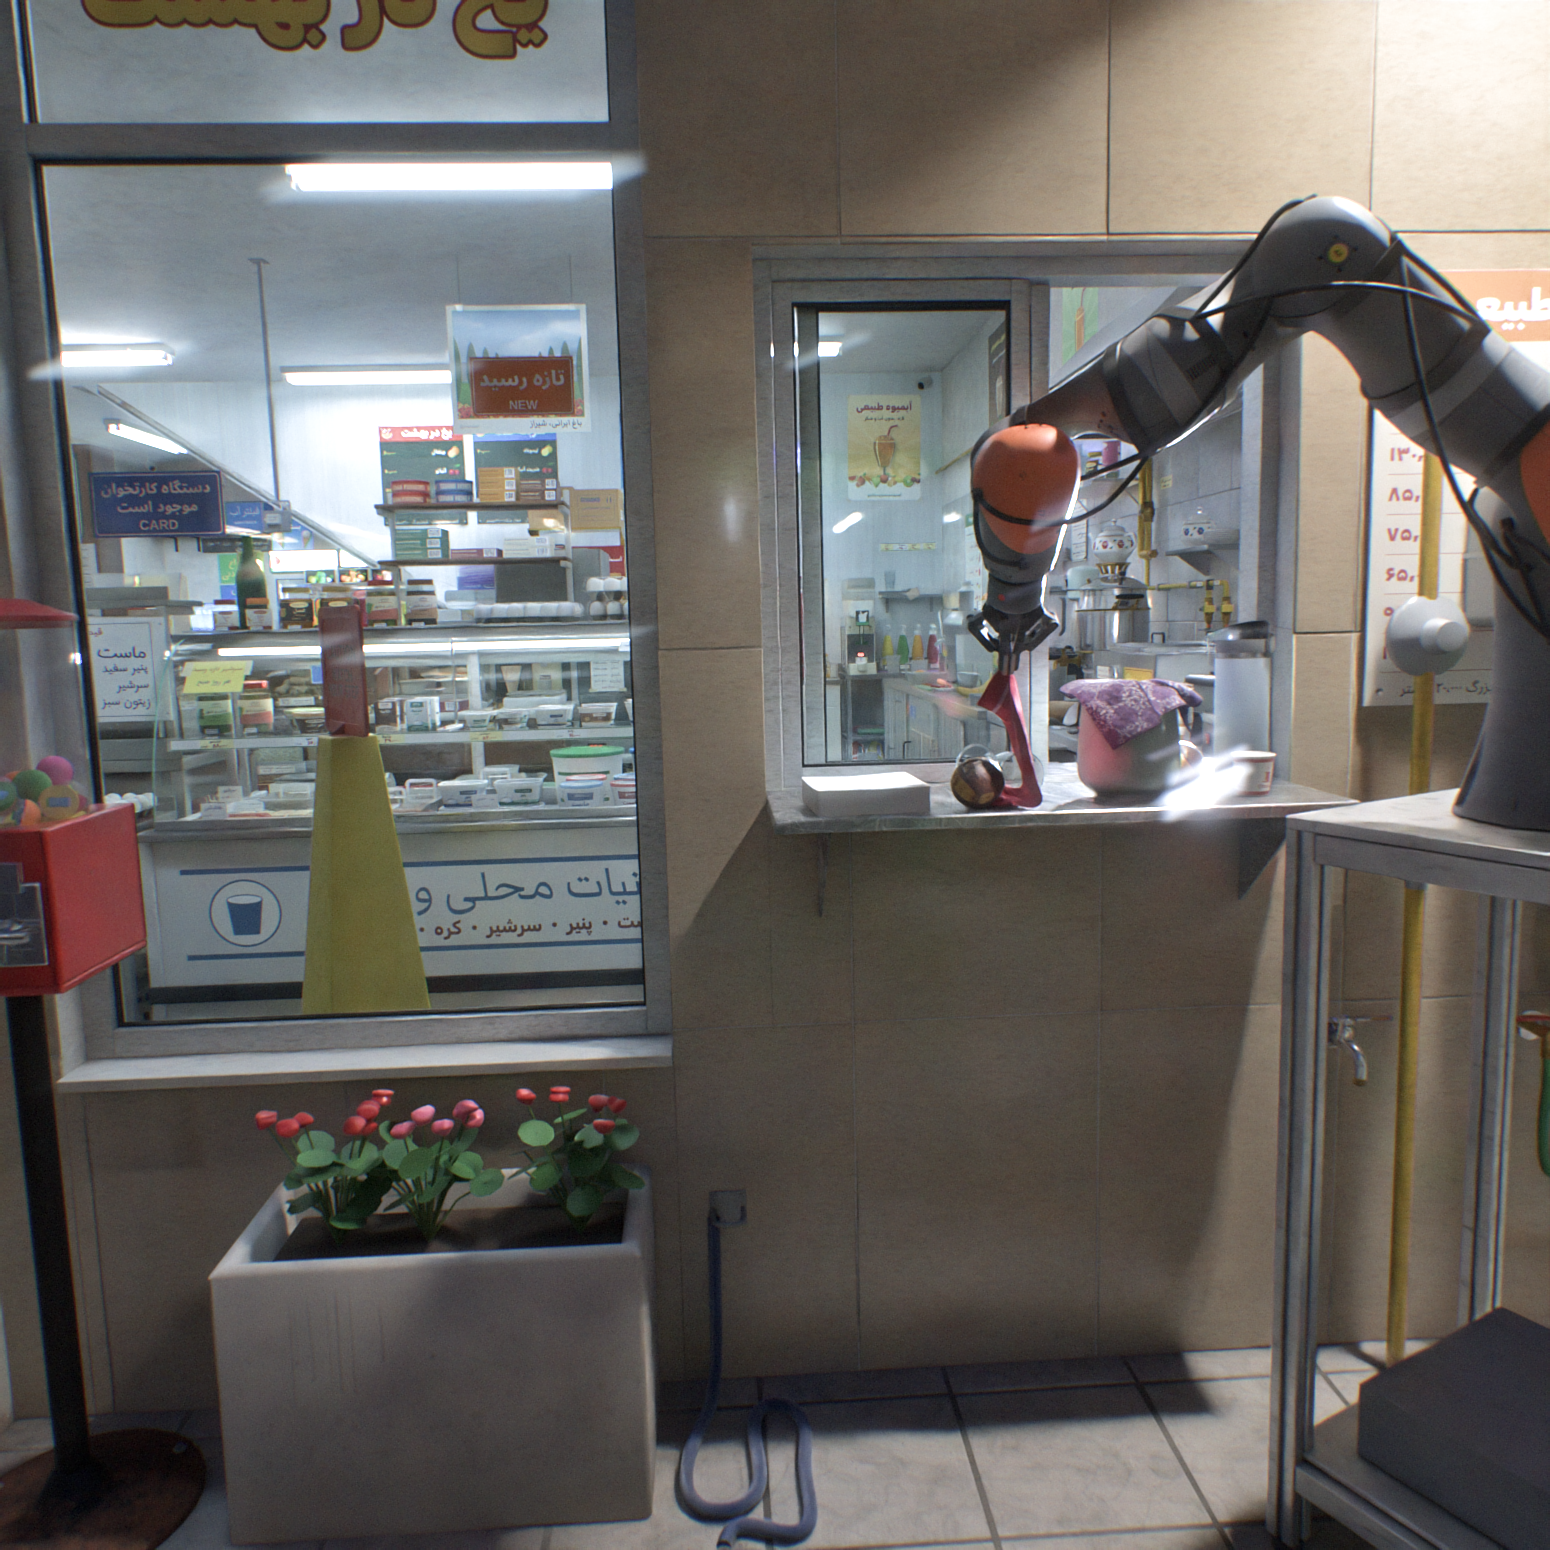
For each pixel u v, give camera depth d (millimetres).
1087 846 1912
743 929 1897
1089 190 1788
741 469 1810
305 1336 1621
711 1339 1935
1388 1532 1449
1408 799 1585
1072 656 4700
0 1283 1901
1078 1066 1957
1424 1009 1978
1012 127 1771
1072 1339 2017
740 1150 1942
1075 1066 1957
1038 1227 1988
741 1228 1959
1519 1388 1530
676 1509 1702
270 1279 1608
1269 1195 2004
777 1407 1895
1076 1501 1697
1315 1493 1535
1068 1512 1677
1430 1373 1564
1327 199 1288
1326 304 1291
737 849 1881
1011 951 1926
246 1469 1639
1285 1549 1585
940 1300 1994
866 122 1758
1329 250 1266
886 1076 1941
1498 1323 1669
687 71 1736
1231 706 1844
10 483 1779
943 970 1924
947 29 1749
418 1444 1649
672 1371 1983
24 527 1812
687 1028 1913
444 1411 1645
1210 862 1927
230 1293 1607
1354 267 1264
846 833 1887
